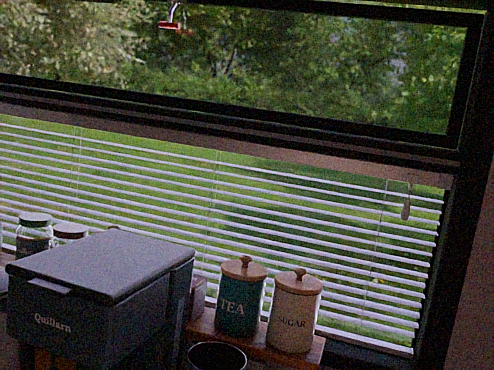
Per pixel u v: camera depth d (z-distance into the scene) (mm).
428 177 832
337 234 912
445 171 813
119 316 579
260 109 943
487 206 795
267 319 955
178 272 725
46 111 1043
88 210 1062
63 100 1015
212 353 783
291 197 910
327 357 913
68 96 1010
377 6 856
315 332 929
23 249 974
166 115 950
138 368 749
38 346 605
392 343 912
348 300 907
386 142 836
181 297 755
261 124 896
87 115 1033
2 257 1068
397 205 858
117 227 938
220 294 859
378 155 842
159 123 957
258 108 946
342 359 905
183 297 762
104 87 1037
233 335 850
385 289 879
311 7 889
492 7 768
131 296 600
